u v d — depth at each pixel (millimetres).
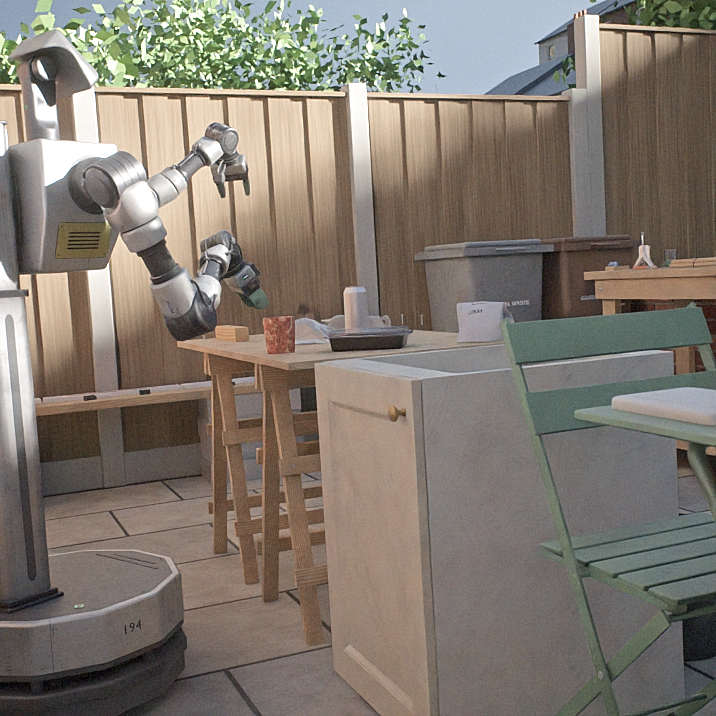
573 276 4681
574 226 5368
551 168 5292
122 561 2294
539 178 5270
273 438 2579
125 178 1953
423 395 1700
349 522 2056
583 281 4708
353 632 2093
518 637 1807
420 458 1707
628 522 1893
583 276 4705
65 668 1926
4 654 1914
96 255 2087
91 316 4346
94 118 4303
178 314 2069
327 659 2294
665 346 1664
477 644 1772
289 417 2470
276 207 4686
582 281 4705
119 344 4428
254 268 2412
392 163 4927
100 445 4414
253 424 3173
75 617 1929
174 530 3589
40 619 1922
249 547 2916
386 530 1874
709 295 3691
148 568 2224
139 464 4492
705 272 3675
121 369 4437
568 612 1848
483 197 5135
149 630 2033
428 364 2241
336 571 2132
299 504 2437
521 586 1803
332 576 2159
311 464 2451
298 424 3030
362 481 1967
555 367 1806
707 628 2150
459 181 5073
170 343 4520
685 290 3810
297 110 4712
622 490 1883
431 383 1705
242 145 4603
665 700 1955
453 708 1760
